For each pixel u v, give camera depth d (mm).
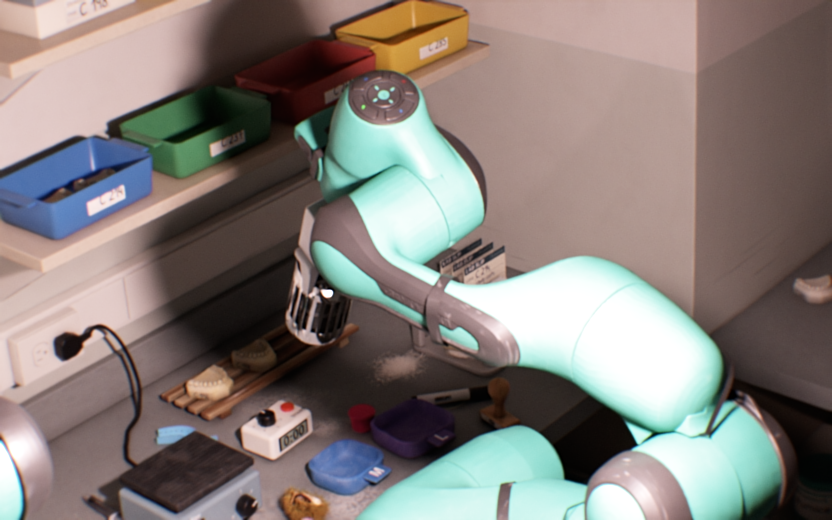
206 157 2368
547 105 2761
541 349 1526
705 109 2595
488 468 1729
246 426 2457
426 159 1647
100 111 2470
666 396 1450
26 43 2107
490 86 2827
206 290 2734
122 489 2283
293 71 2638
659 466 1427
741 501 1457
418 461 2430
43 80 2374
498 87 2816
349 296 1656
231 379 2596
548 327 1514
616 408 1495
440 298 1555
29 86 2357
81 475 2441
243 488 2290
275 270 2820
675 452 1449
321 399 2595
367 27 2745
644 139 2657
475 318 1536
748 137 2723
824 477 2854
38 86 2370
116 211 2268
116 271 2548
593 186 2761
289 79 2634
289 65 2629
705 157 2631
